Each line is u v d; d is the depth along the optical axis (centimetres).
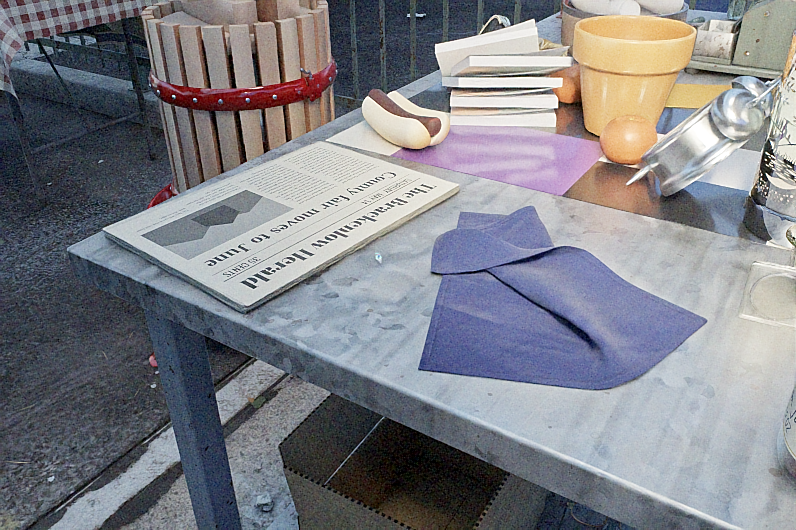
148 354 179.2
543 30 140.8
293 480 79.4
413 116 85.7
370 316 57.0
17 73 366.8
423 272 62.6
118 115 334.5
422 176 78.3
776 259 63.6
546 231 66.5
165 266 63.5
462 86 90.9
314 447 86.8
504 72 96.7
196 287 61.1
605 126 82.6
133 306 197.9
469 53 97.7
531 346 53.1
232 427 156.5
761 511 40.0
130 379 170.9
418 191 75.0
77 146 304.2
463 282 60.9
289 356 55.0
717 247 65.6
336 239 66.2
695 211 71.8
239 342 58.0
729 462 43.1
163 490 141.5
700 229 68.7
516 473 46.6
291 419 158.3
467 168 82.1
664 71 81.8
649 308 57.1
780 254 64.4
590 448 44.3
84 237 233.3
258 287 59.3
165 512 136.8
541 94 94.5
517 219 68.8
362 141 90.0
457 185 76.2
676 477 42.2
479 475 110.2
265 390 167.6
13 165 287.1
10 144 307.5
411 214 71.1
